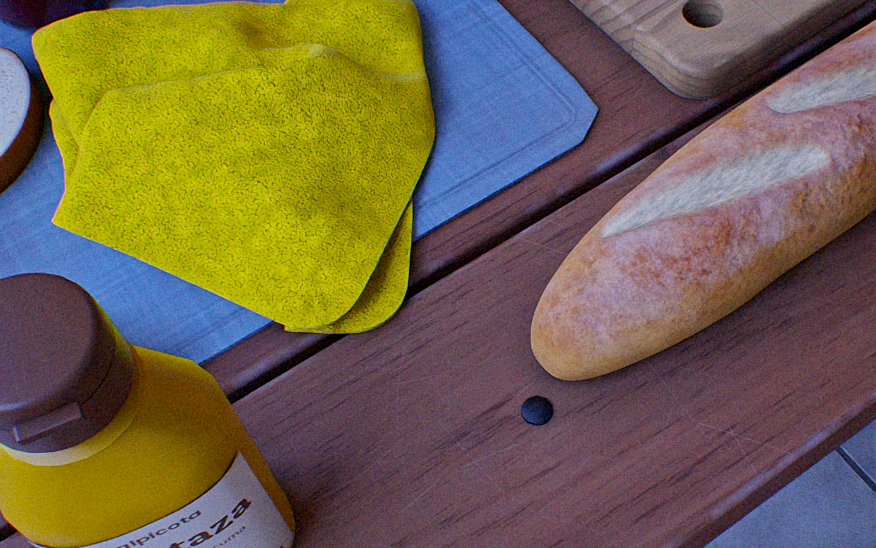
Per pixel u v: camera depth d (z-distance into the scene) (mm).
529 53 468
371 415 385
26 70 446
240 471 294
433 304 408
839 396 388
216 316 403
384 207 417
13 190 433
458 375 393
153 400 259
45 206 429
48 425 226
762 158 384
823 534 1133
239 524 310
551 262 417
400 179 426
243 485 299
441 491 371
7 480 257
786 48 464
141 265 415
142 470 264
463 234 423
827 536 1132
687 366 394
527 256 419
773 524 1139
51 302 235
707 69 440
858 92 402
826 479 1163
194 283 406
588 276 371
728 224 372
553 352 374
